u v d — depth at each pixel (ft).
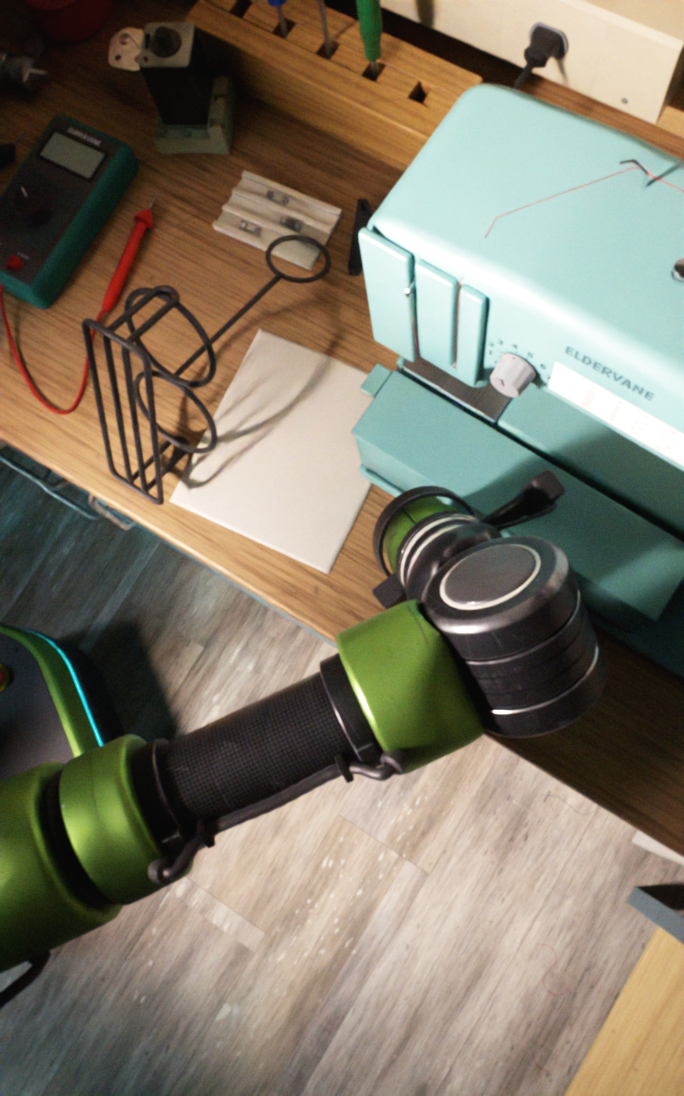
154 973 5.006
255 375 2.528
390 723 1.326
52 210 2.573
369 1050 4.791
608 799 2.185
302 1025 4.857
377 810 5.041
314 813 5.079
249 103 2.717
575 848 4.873
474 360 1.717
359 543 2.394
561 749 2.223
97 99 2.788
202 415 2.525
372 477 2.352
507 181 1.500
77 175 2.594
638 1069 4.152
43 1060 4.983
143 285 2.633
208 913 5.037
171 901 5.076
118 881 1.368
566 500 2.052
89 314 2.635
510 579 1.332
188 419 2.528
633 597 1.989
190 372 2.557
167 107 2.557
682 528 2.007
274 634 5.320
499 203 1.492
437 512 1.676
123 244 2.670
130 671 5.381
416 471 2.111
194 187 2.681
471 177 1.518
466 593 1.352
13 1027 5.039
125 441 2.260
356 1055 4.794
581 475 2.077
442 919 4.881
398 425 2.139
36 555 5.608
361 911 4.940
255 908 5.012
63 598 5.528
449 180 1.526
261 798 1.398
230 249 2.623
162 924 5.056
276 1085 4.811
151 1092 4.881
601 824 4.882
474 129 1.543
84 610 5.495
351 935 4.921
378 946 4.893
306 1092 4.786
